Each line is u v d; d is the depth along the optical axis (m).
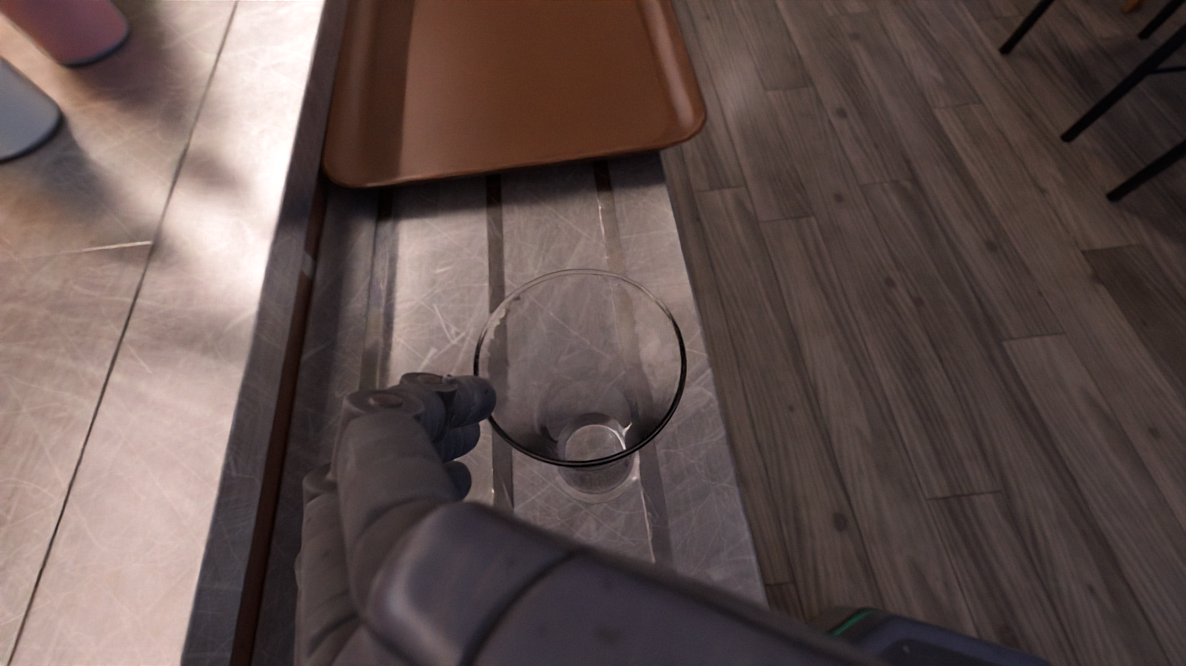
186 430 0.250
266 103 0.357
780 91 1.542
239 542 0.244
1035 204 1.299
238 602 0.239
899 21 1.651
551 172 0.391
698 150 1.456
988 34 1.596
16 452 0.251
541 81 0.434
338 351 0.332
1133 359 1.103
